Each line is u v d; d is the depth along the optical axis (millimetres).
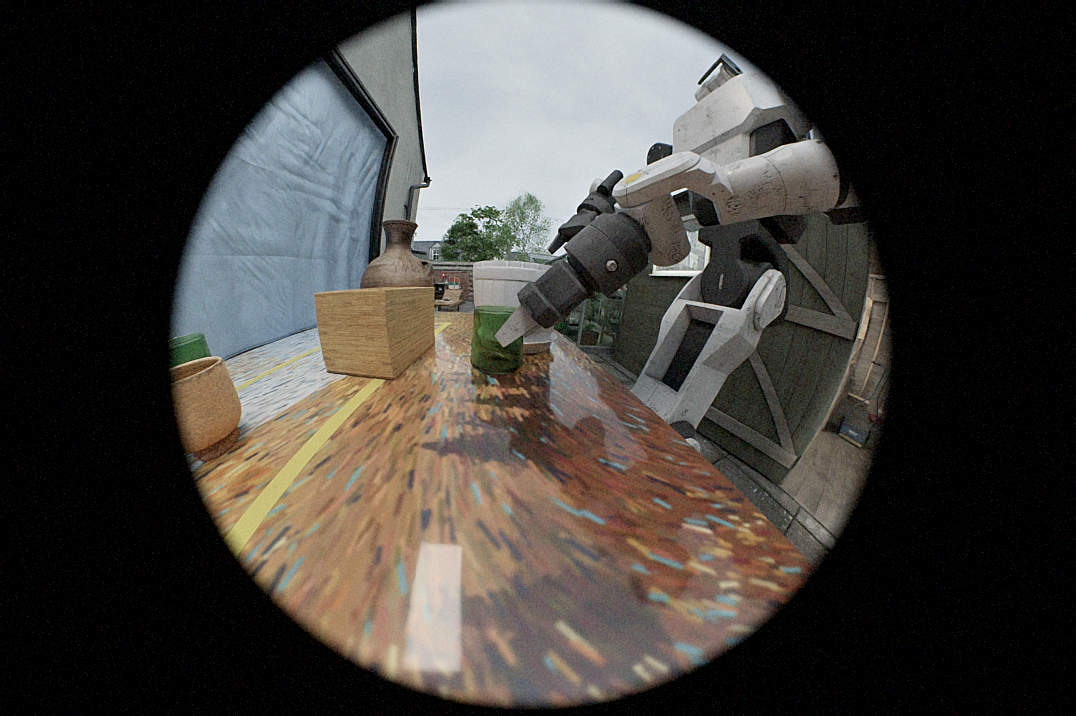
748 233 178
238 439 57
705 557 53
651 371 329
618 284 211
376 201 588
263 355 197
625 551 70
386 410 167
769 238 168
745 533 56
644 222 171
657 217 166
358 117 286
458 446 144
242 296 169
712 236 249
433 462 123
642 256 186
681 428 245
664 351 321
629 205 174
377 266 477
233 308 149
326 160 275
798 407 502
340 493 75
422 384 229
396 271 496
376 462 108
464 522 85
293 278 314
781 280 168
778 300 178
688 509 88
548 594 51
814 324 425
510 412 199
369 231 634
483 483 114
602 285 206
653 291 1903
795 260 472
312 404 140
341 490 77
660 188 138
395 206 1784
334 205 390
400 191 1779
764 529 51
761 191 78
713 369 237
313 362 224
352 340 199
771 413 652
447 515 87
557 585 55
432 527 77
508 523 88
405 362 257
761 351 739
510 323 246
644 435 171
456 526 81
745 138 106
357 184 453
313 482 71
